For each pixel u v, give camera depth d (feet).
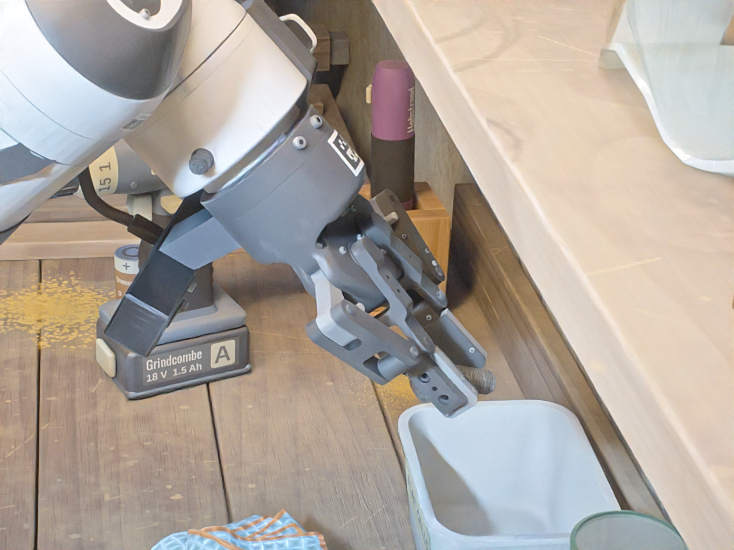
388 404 4.338
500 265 4.601
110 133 2.316
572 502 3.702
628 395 1.230
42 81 2.215
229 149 2.562
